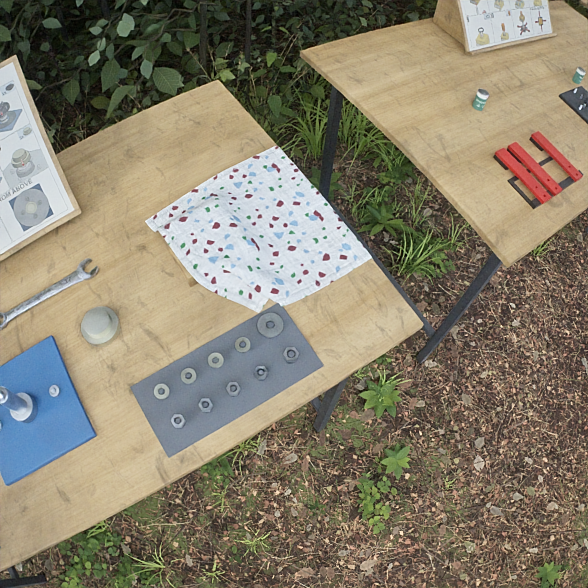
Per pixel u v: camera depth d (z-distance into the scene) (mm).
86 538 1197
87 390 672
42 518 580
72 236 786
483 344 1568
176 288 753
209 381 688
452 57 1073
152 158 868
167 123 910
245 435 662
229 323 733
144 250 780
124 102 1600
